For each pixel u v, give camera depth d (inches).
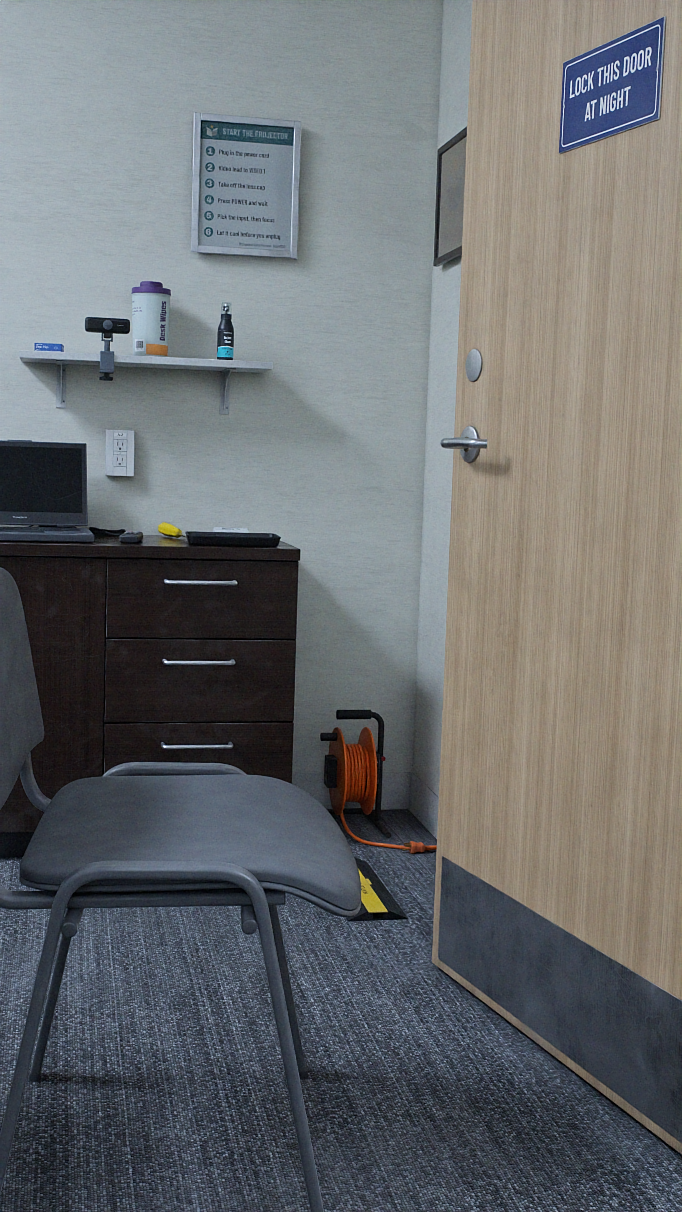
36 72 132.59
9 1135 61.65
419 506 145.26
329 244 140.19
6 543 120.56
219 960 102.37
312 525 143.17
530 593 88.52
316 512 143.10
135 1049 86.71
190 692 125.84
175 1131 76.44
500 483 91.88
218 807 75.01
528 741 88.98
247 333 139.54
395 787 148.13
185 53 135.19
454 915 98.60
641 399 77.25
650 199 76.25
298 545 143.11
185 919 111.08
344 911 63.98
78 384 136.74
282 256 138.30
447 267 137.04
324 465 142.70
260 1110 79.22
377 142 139.99
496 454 92.32
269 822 73.64
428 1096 81.66
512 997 91.18
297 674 144.67
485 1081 83.89
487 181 92.98
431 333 142.75
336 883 64.14
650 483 76.58
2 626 74.18
